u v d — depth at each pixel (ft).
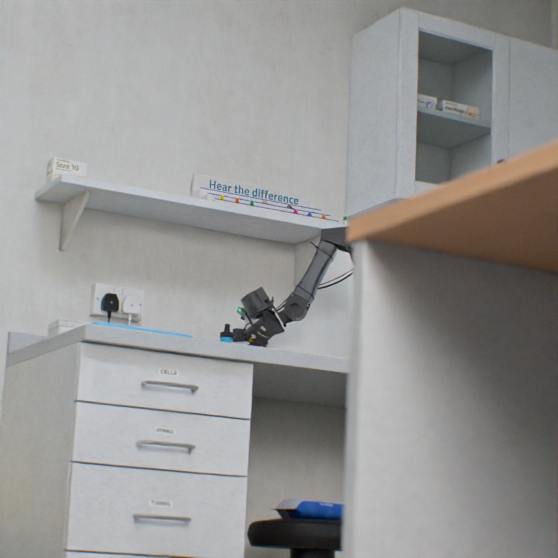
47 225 12.623
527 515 5.356
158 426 10.752
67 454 10.484
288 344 13.602
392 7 14.910
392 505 5.075
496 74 14.143
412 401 5.192
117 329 10.638
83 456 10.421
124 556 10.439
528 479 5.387
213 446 10.944
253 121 13.843
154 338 10.772
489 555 5.240
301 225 13.070
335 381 12.041
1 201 12.452
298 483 13.394
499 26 15.582
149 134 13.271
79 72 13.031
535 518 5.372
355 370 5.135
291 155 13.986
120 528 10.462
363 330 5.143
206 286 13.285
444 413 5.252
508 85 14.194
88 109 13.012
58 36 12.990
